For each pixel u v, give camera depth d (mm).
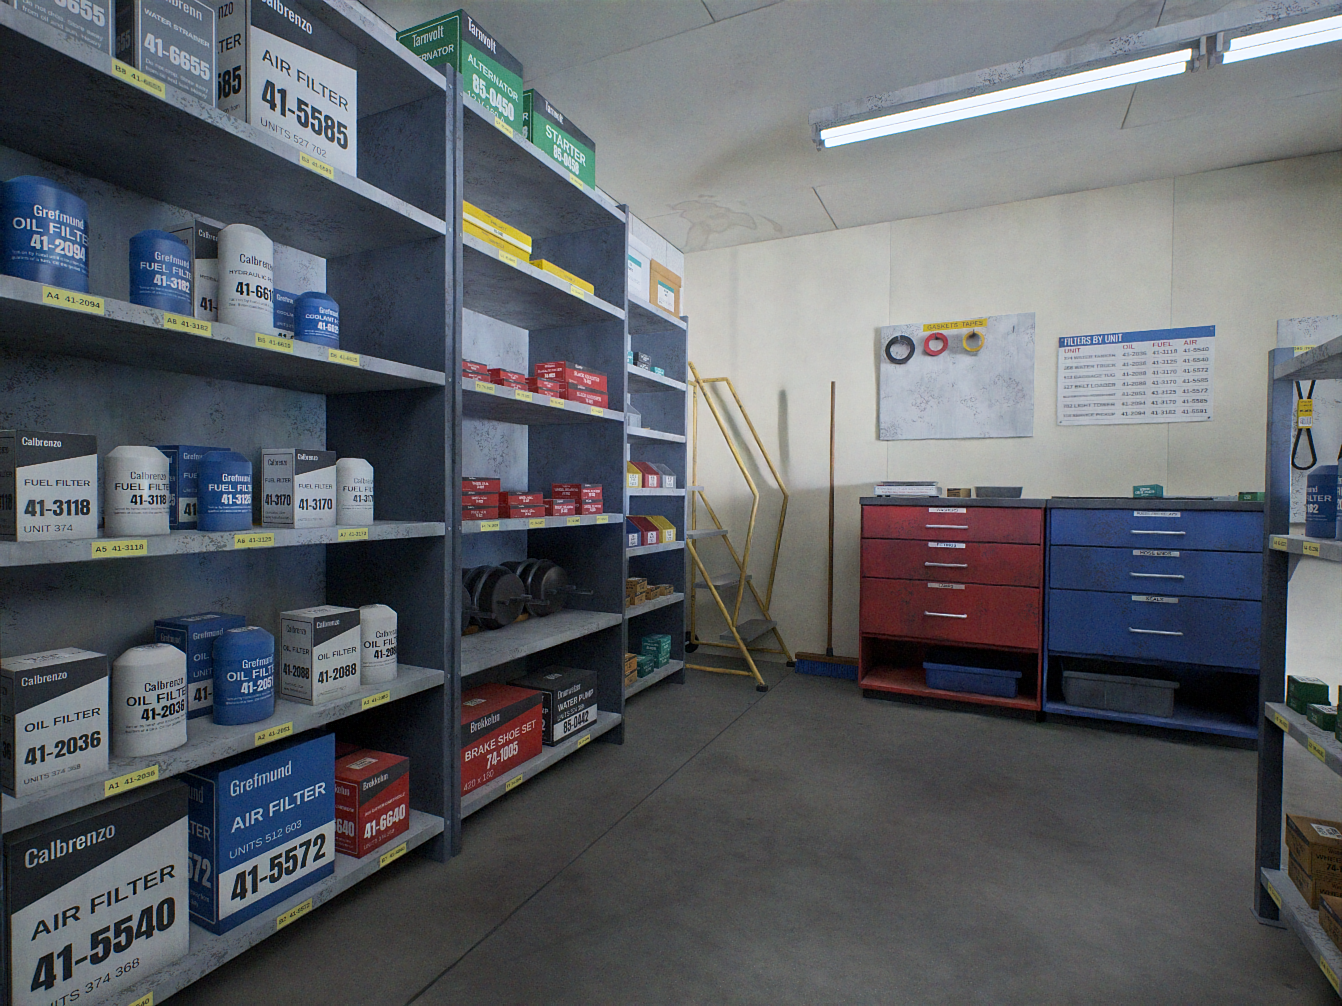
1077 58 2156
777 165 2954
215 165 1348
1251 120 2567
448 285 1712
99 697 1084
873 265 3581
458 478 1755
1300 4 1920
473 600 2155
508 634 2167
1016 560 2843
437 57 1822
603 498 2573
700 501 4028
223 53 1316
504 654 1934
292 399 1810
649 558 3440
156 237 1163
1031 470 3275
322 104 1424
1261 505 2486
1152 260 3056
